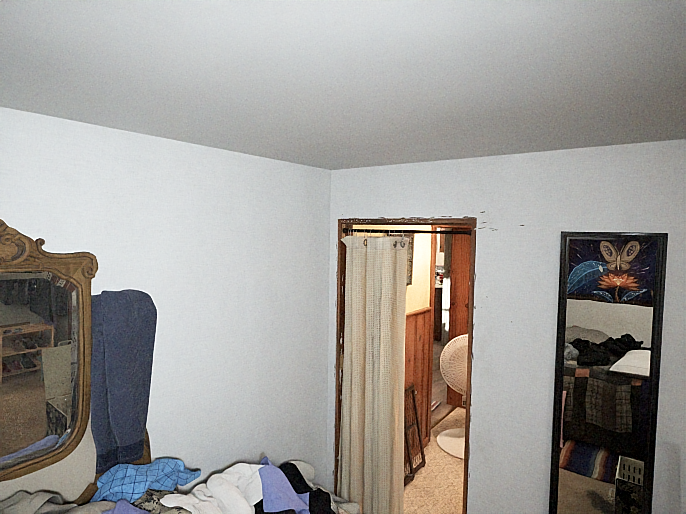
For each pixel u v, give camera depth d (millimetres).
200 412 1812
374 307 2273
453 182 2009
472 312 1979
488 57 822
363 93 1052
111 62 877
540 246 1792
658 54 796
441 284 6950
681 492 1540
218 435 1893
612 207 1634
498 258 1897
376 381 2280
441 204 2048
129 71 927
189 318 1748
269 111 1228
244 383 1999
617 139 1523
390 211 2218
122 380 1374
